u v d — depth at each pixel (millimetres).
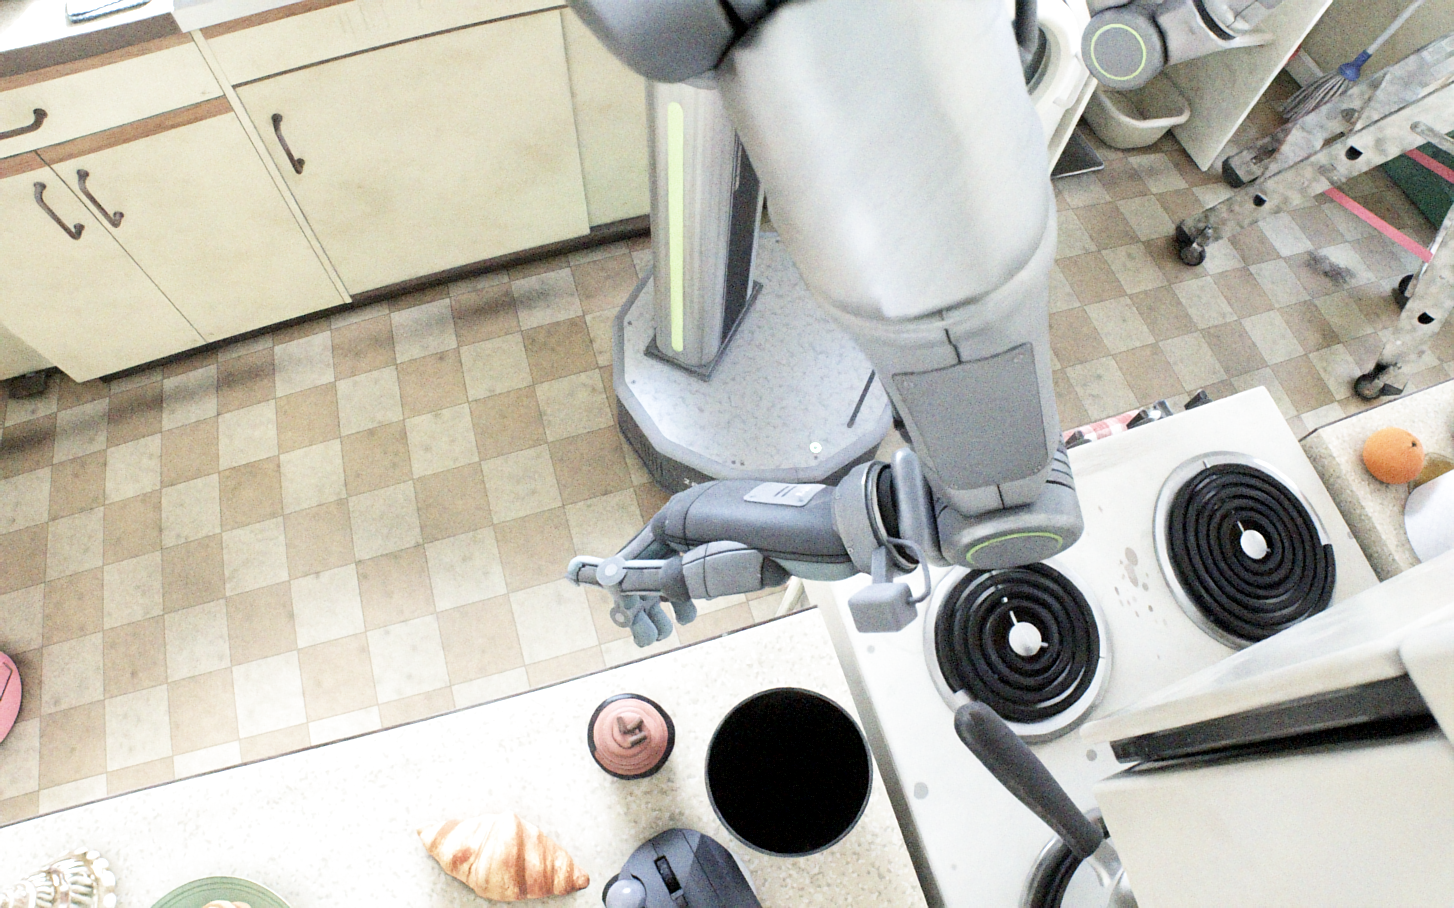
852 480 425
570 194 1686
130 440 1677
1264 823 220
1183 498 706
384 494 1647
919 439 310
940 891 583
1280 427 763
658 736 561
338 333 1819
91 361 1585
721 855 544
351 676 1478
